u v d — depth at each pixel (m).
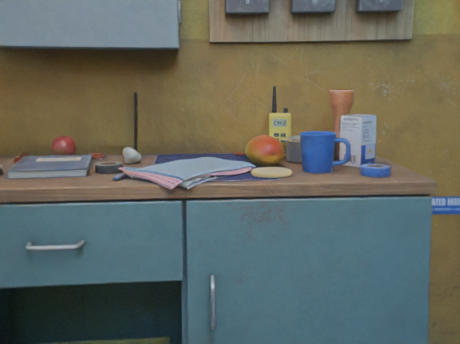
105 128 1.635
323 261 1.230
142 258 1.206
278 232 1.214
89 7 1.444
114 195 1.185
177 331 1.727
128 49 1.579
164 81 1.624
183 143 1.654
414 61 1.655
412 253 1.238
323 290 1.240
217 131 1.654
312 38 1.613
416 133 1.687
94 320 1.707
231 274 1.223
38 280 1.201
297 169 1.372
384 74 1.656
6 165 1.462
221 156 1.582
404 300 1.253
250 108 1.649
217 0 1.583
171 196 1.193
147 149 1.650
